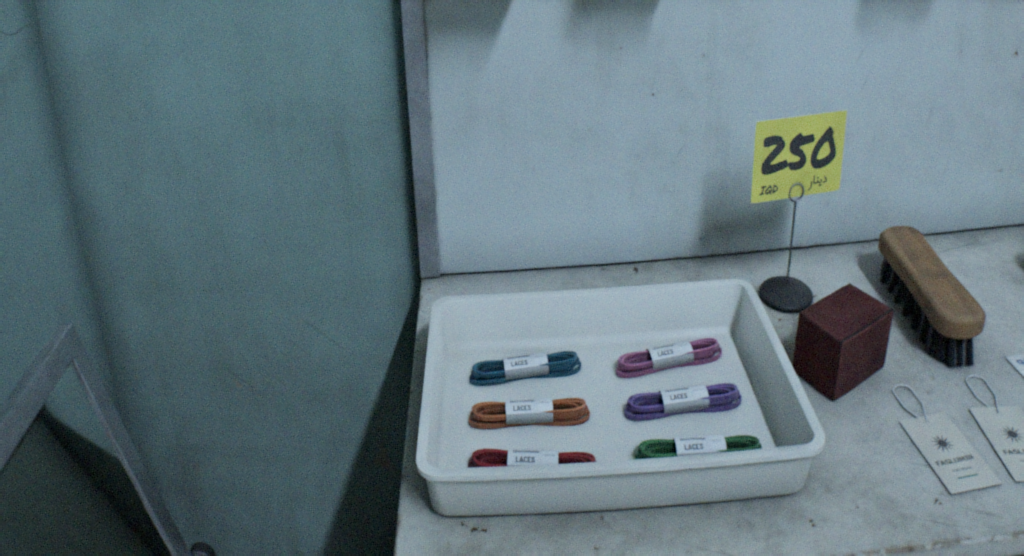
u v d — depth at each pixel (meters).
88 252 0.899
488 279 0.843
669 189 0.814
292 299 0.900
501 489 0.546
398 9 0.797
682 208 0.819
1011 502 0.500
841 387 0.616
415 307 0.894
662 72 0.779
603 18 0.766
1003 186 0.793
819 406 0.616
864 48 0.759
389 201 0.858
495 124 0.803
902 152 0.788
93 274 0.908
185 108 0.840
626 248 0.835
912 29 0.750
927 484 0.527
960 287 0.652
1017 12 0.738
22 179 0.776
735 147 0.797
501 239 0.840
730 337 0.706
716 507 0.542
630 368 0.672
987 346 0.645
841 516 0.516
